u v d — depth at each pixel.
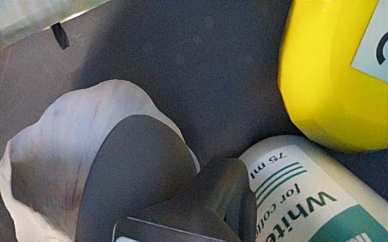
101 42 0.133
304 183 0.114
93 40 0.132
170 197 0.070
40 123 0.105
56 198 0.093
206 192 0.058
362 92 0.130
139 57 0.137
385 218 0.095
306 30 0.127
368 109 0.132
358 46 0.128
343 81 0.128
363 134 0.135
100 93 0.109
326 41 0.125
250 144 0.153
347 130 0.133
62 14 0.081
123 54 0.135
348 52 0.127
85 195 0.062
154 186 0.068
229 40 0.145
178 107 0.143
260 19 0.147
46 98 0.131
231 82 0.147
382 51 0.130
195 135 0.146
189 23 0.140
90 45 0.132
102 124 0.101
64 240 0.077
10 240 0.134
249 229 0.071
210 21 0.142
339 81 0.128
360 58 0.128
